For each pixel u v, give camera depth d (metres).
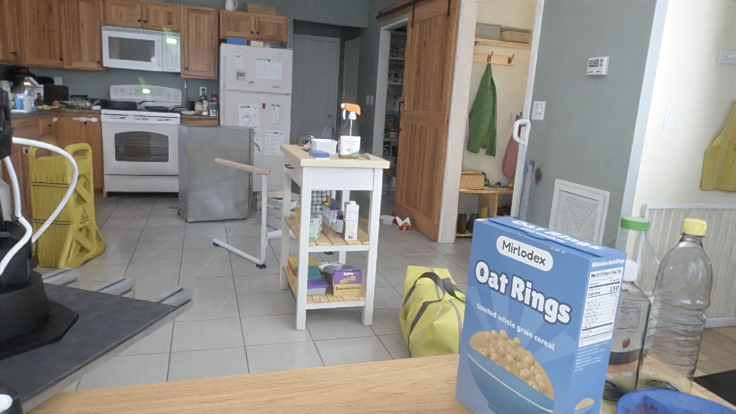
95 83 5.760
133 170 5.454
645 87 2.482
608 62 2.678
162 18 5.539
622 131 2.593
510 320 0.686
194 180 4.620
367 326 2.779
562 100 3.024
